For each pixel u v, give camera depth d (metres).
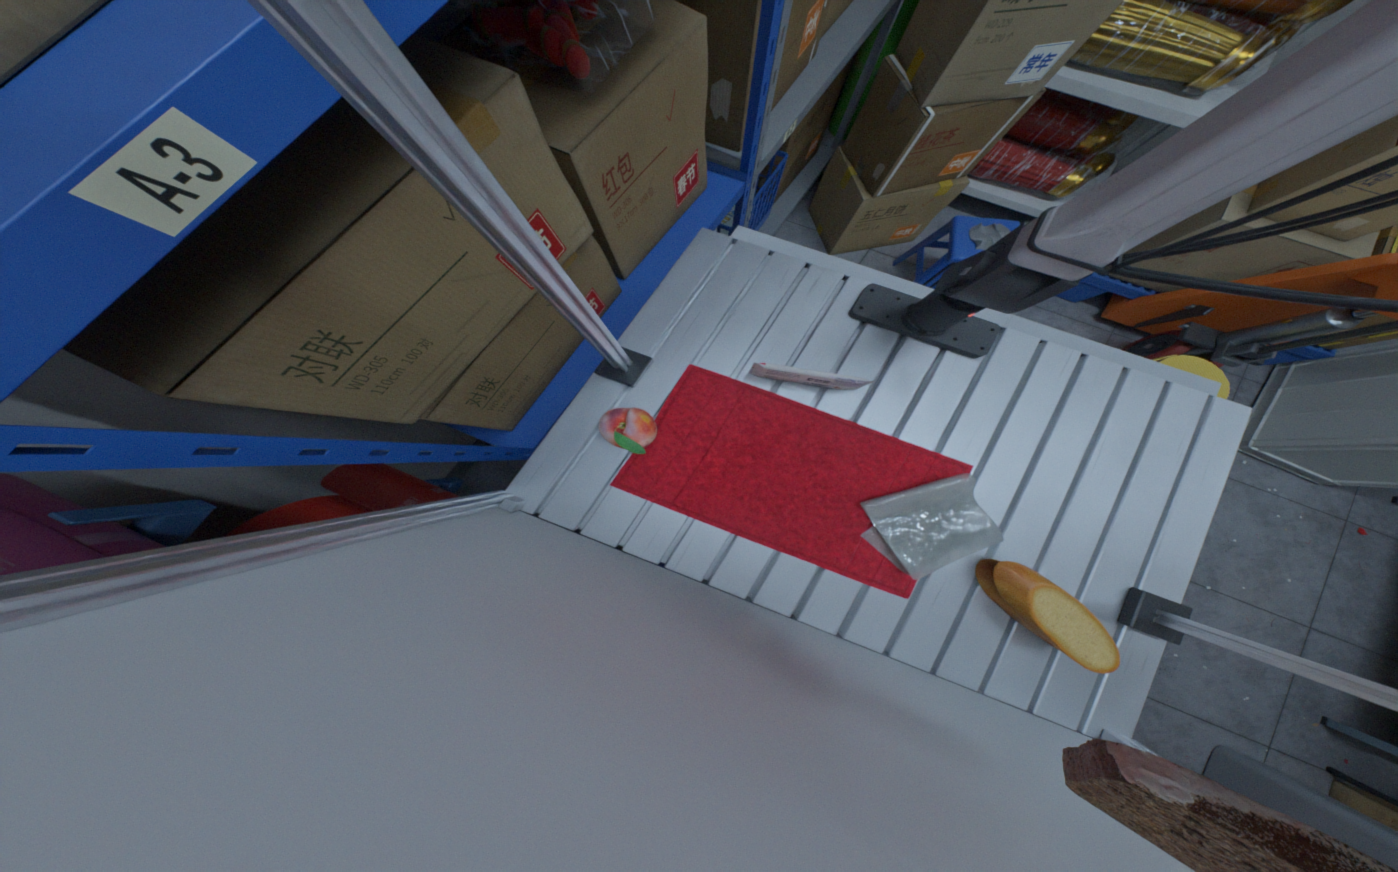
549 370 0.552
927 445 0.360
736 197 0.661
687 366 0.371
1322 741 0.987
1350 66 0.115
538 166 0.312
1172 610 0.320
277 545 0.154
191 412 0.465
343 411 0.304
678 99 0.438
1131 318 1.151
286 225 0.227
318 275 0.229
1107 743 0.119
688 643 0.221
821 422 0.360
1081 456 0.358
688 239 0.630
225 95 0.133
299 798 0.086
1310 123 0.128
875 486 0.348
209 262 0.221
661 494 0.346
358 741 0.103
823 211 1.207
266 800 0.084
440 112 0.097
